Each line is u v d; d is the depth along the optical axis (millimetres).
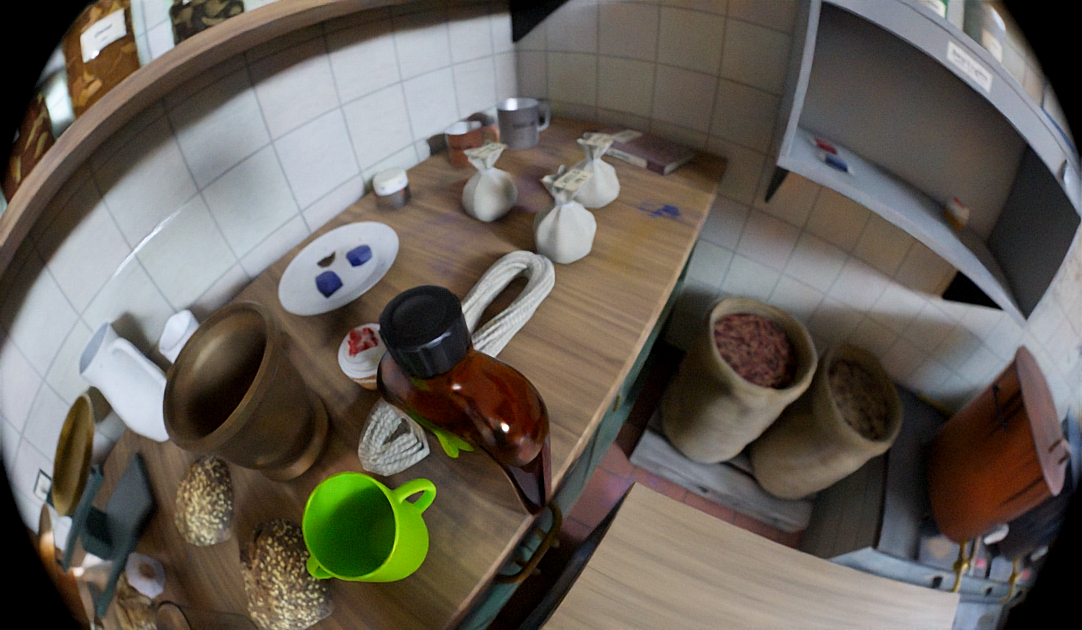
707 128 696
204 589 162
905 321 624
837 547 616
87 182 139
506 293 425
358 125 553
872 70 349
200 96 263
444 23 573
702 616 179
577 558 786
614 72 718
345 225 555
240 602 169
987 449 269
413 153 706
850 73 390
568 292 423
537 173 633
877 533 477
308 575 189
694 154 708
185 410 192
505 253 475
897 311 630
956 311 479
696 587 196
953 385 562
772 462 836
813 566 185
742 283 925
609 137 484
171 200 297
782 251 783
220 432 164
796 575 184
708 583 197
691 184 606
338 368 358
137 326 292
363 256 453
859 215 582
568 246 422
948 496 355
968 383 510
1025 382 194
